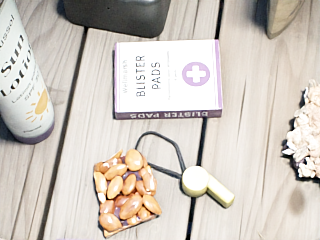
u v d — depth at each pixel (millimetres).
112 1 706
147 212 673
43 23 761
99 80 736
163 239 677
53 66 742
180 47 728
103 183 677
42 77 665
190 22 760
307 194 692
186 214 686
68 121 722
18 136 699
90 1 714
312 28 757
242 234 678
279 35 754
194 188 675
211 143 711
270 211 686
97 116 722
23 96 631
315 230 679
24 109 644
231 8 766
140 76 717
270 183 696
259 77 737
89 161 705
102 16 734
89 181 698
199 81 715
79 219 684
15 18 590
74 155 707
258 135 714
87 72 740
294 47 749
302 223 681
